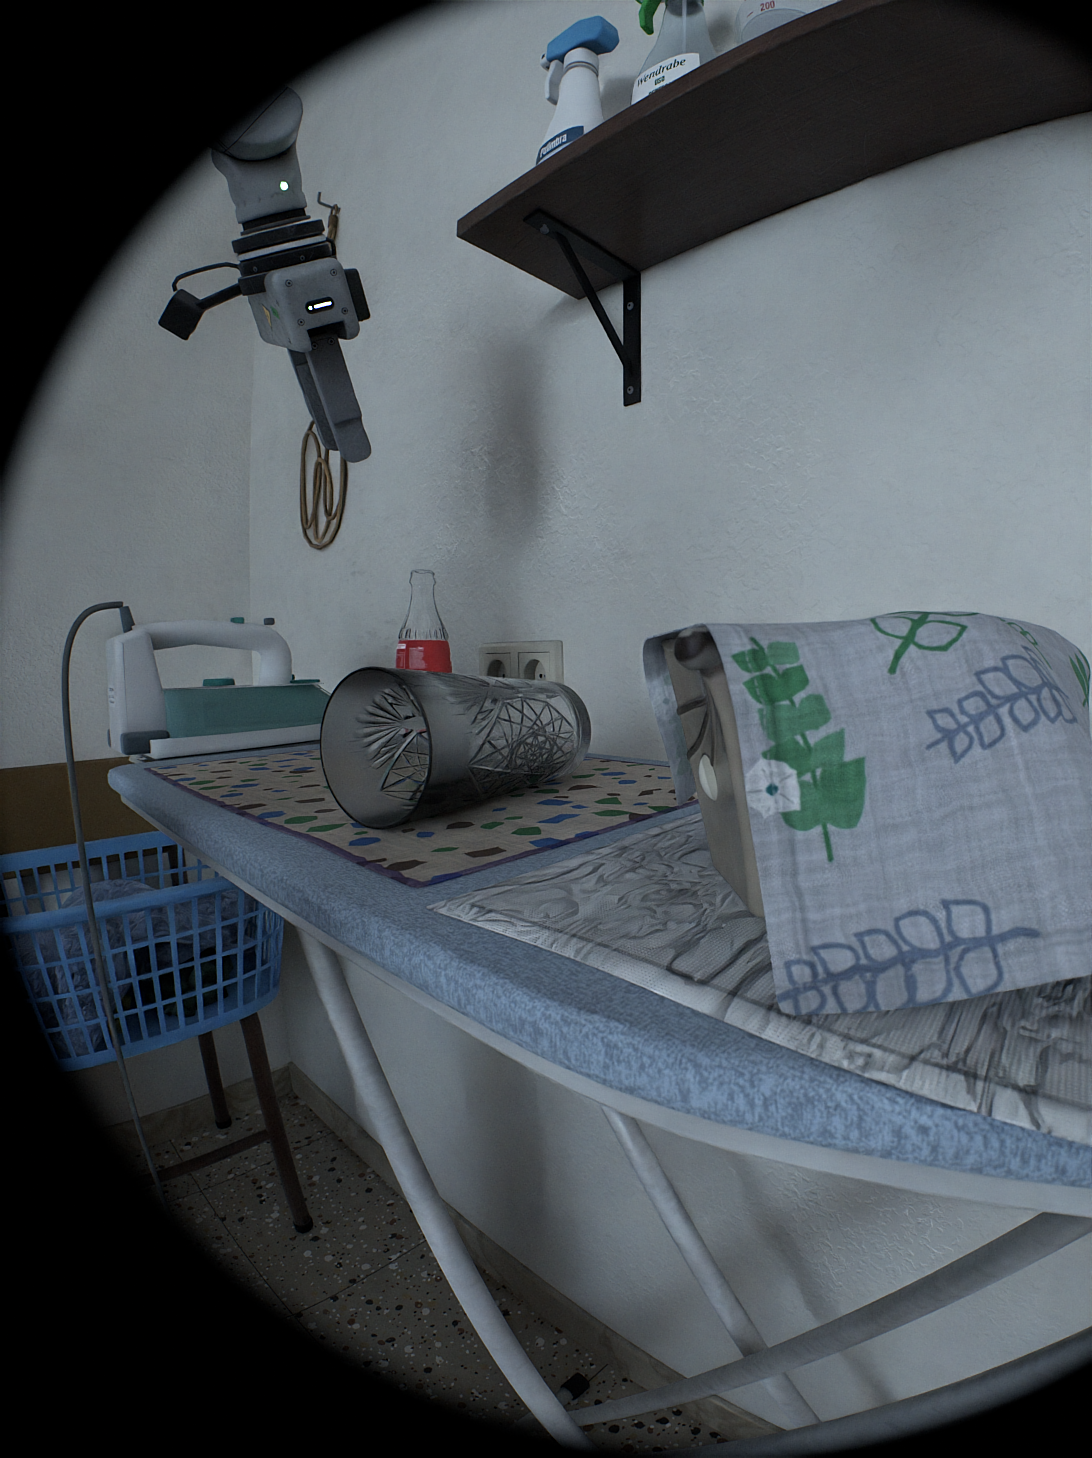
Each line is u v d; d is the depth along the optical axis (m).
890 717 0.175
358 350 0.984
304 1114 1.283
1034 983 0.149
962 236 0.458
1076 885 0.155
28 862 0.861
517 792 0.436
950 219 0.462
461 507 0.832
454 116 0.822
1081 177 0.405
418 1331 0.801
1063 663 0.224
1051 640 0.235
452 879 0.264
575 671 0.726
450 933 0.210
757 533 0.579
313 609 1.110
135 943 0.822
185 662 1.200
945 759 0.174
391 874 0.266
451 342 0.832
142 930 0.832
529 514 0.755
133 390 1.078
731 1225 0.647
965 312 0.463
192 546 1.199
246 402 1.261
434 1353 0.764
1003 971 0.153
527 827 0.344
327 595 1.074
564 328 0.706
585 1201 0.784
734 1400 0.664
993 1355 0.484
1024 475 0.449
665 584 0.644
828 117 0.426
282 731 0.709
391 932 0.213
